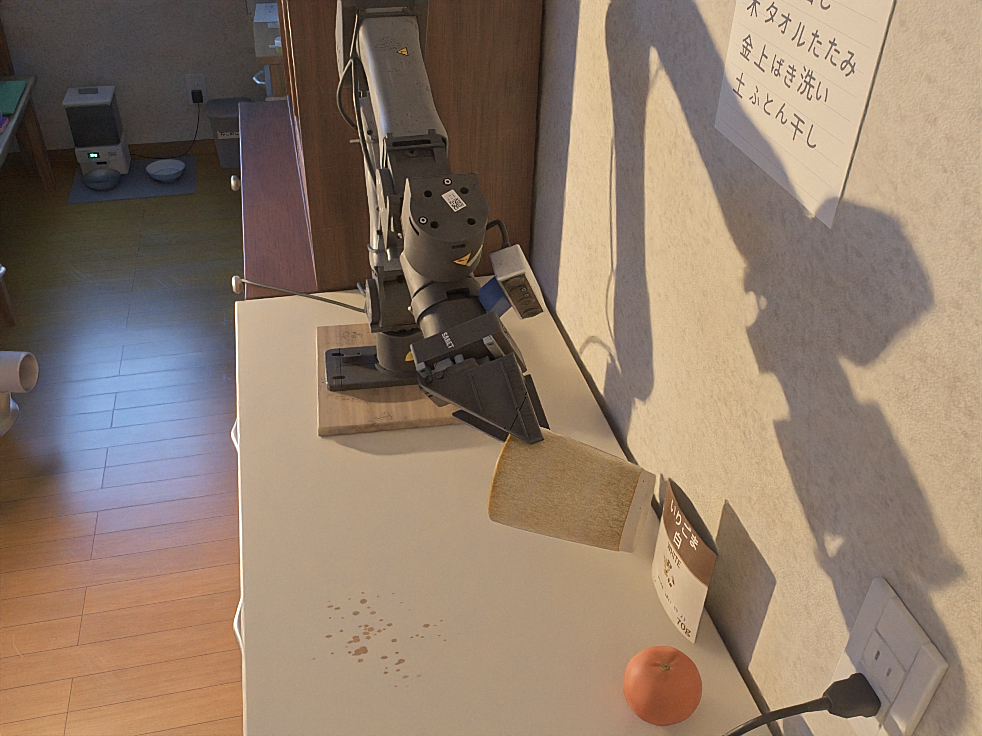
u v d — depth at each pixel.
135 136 3.628
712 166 0.747
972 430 0.488
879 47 0.522
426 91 0.826
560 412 1.072
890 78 0.519
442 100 1.158
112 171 3.483
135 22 3.383
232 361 2.566
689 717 0.751
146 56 3.462
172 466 2.211
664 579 0.829
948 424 0.506
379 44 0.847
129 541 2.011
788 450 0.681
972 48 0.455
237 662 1.766
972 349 0.481
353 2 0.864
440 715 0.747
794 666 0.712
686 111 0.782
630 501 0.641
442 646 0.802
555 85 1.134
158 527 2.047
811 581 0.671
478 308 0.733
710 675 0.784
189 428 2.327
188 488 2.151
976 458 0.487
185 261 3.013
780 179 0.644
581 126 1.056
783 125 0.631
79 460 2.219
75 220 3.229
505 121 1.195
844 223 0.579
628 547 0.651
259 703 0.752
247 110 1.831
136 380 2.484
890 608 0.565
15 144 3.537
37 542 2.002
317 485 0.962
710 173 0.752
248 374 1.117
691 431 0.853
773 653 0.744
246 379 1.109
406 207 0.708
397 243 0.786
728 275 0.742
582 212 1.090
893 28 0.511
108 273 2.939
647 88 0.857
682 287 0.834
